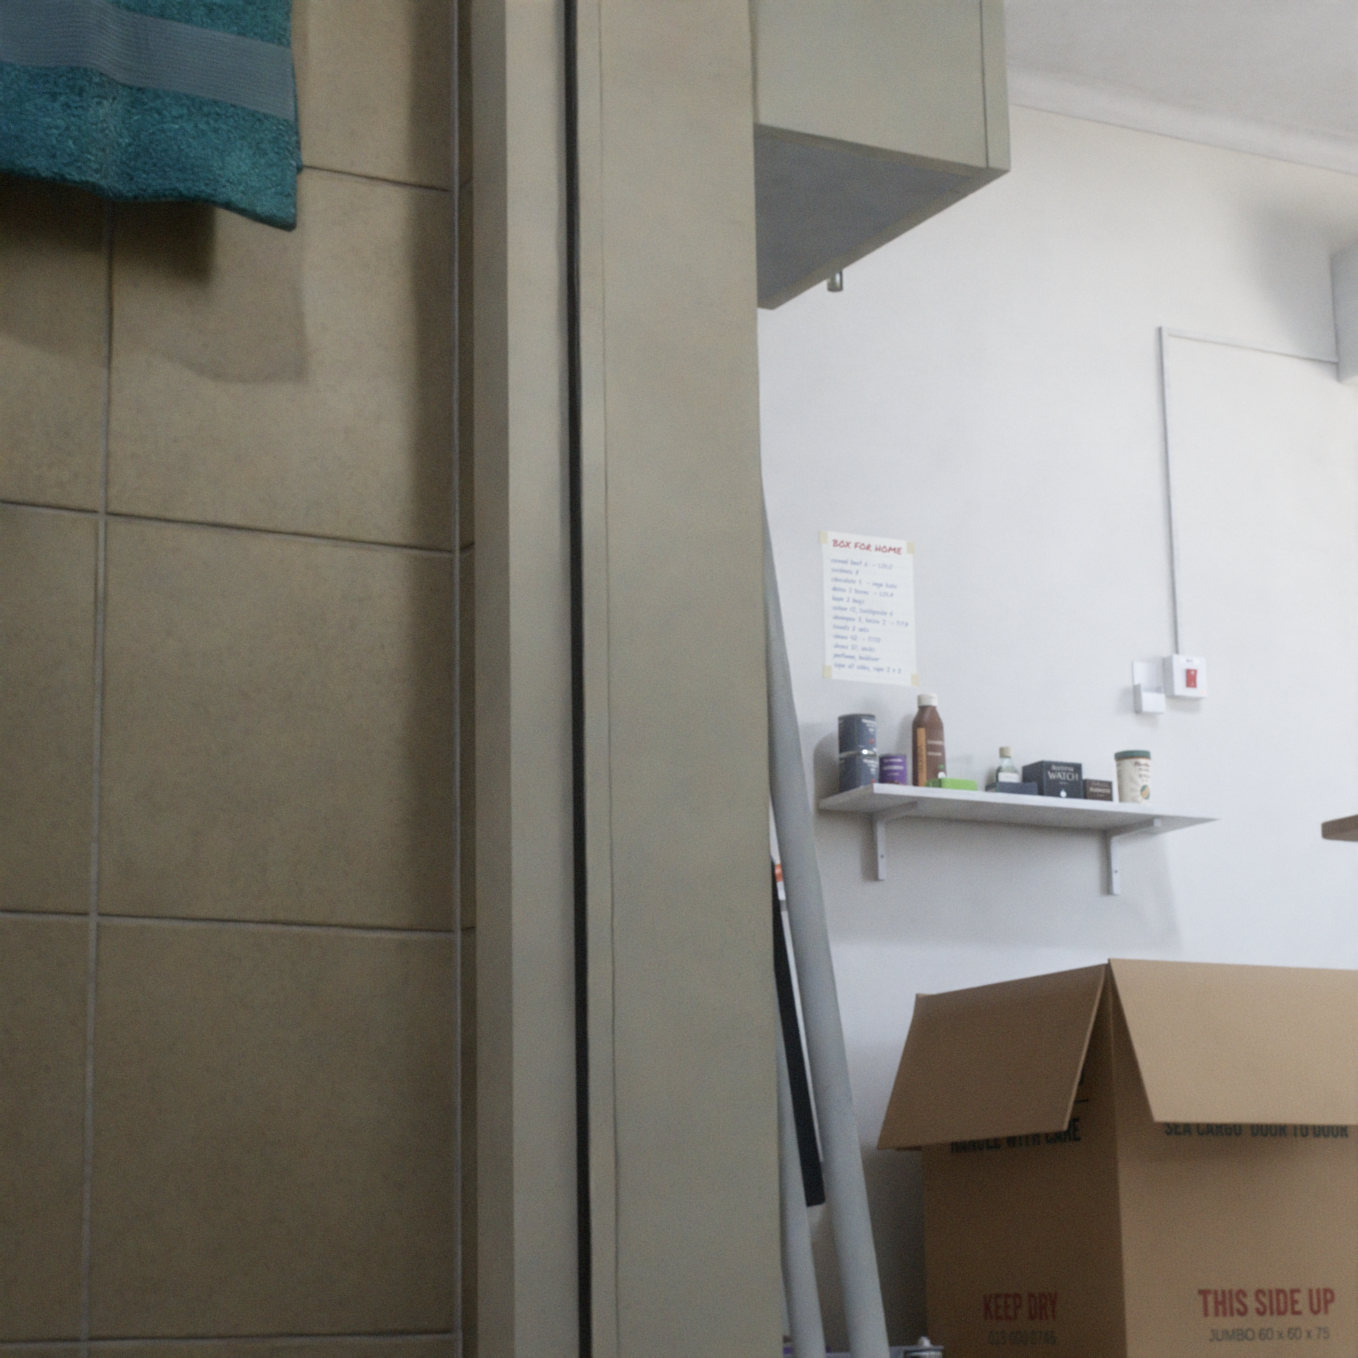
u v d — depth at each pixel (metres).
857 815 5.850
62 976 1.498
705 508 1.646
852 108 1.841
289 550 1.600
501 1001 1.546
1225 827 6.276
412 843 1.602
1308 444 6.588
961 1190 5.434
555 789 1.569
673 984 1.580
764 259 2.037
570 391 1.613
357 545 1.621
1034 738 6.086
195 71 1.558
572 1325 1.516
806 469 5.947
